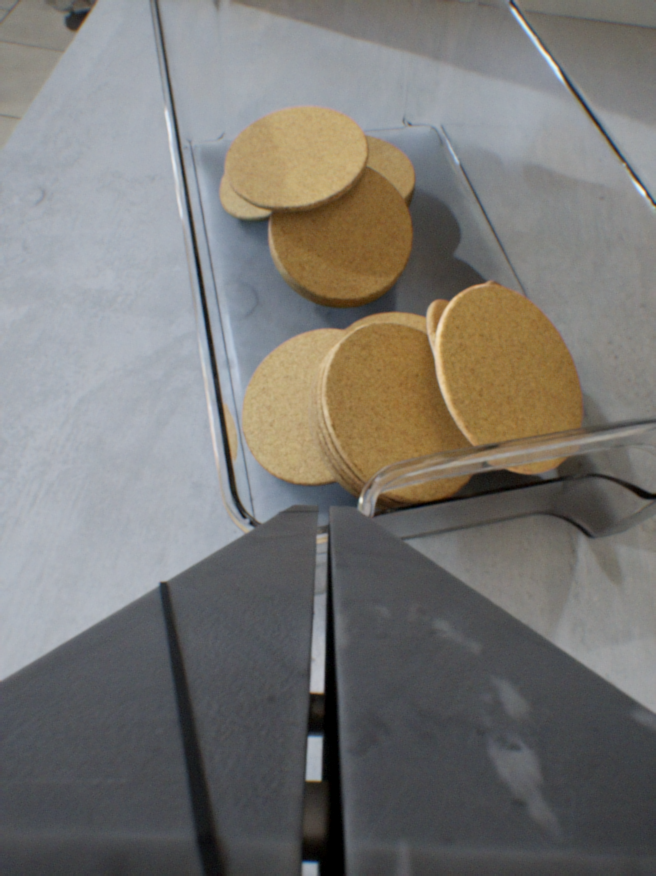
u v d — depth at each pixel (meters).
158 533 0.255
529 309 0.235
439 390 0.238
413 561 0.076
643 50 0.484
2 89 1.647
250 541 0.083
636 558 0.264
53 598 0.239
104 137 0.385
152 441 0.277
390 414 0.222
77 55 0.428
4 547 0.248
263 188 0.293
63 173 0.365
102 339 0.304
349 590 0.063
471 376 0.208
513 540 0.264
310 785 0.050
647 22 0.499
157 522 0.258
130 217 0.350
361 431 0.213
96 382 0.291
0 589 0.239
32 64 1.715
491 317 0.222
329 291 0.298
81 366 0.295
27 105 1.619
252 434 0.268
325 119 0.309
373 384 0.222
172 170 0.373
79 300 0.316
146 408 0.286
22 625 0.233
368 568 0.072
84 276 0.325
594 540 0.267
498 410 0.211
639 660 0.242
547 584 0.255
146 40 0.444
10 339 0.301
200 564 0.071
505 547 0.262
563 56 0.471
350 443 0.209
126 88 0.413
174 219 0.352
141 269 0.330
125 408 0.285
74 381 0.291
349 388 0.216
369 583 0.066
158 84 0.417
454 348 0.208
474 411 0.205
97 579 0.244
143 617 0.053
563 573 0.258
